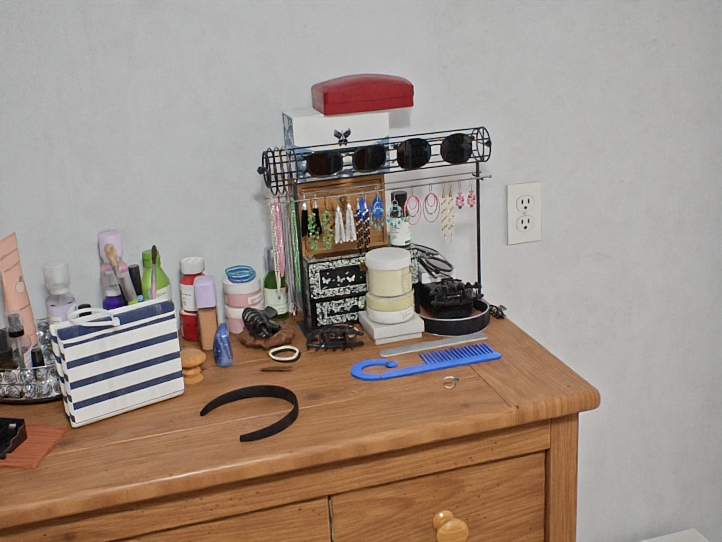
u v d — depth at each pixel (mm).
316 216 1555
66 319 1485
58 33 1460
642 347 1952
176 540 1247
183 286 1557
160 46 1508
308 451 1227
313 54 1582
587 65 1731
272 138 1603
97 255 1576
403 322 1533
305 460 1227
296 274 1547
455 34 1642
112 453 1240
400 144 1513
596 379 1942
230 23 1529
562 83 1727
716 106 1835
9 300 1453
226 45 1537
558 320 1874
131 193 1562
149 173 1561
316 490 1273
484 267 1792
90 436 1287
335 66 1598
